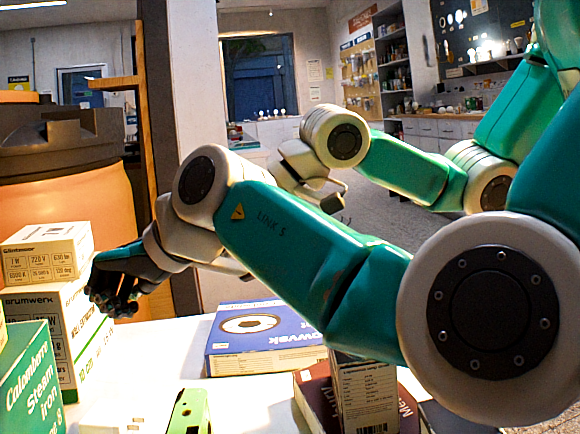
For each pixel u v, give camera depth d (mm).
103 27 7209
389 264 180
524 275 138
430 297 152
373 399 343
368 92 6360
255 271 220
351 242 200
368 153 409
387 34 4721
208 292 2037
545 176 161
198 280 2032
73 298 503
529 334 126
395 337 160
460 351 135
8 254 484
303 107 7960
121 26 7291
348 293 180
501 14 3246
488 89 3338
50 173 1137
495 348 129
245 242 233
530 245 145
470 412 123
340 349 172
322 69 8124
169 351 590
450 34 4010
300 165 387
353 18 6785
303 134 424
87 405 456
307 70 8049
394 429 343
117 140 1422
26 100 1199
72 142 1187
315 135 390
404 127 4044
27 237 519
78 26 7097
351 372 344
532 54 474
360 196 4603
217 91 2160
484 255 151
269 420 429
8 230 991
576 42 294
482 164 450
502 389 121
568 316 124
